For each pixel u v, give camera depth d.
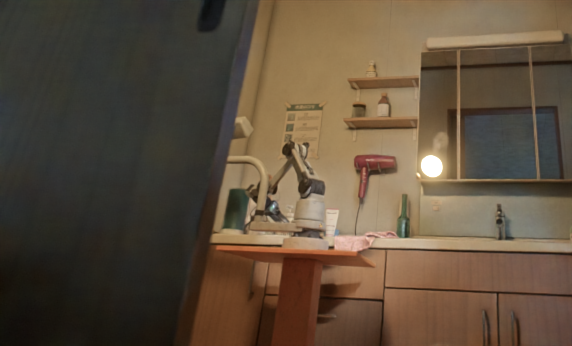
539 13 2.723
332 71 2.826
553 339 1.616
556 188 2.301
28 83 0.741
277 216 1.952
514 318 1.663
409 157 2.518
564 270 1.695
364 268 1.828
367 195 2.477
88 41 0.754
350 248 1.846
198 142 0.639
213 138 0.638
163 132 0.657
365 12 2.956
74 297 0.583
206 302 1.889
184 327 0.555
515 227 2.264
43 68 0.748
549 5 2.732
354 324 1.753
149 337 0.546
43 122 0.704
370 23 2.915
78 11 0.786
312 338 1.488
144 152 0.649
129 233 0.604
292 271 1.507
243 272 1.910
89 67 0.731
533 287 1.692
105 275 0.587
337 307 1.789
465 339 1.665
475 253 1.775
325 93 2.774
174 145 0.645
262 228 1.569
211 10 0.746
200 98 0.668
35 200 0.651
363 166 2.461
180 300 0.556
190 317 0.566
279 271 1.885
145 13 0.755
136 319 0.557
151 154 0.646
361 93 2.729
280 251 1.391
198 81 0.681
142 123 0.669
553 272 1.699
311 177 1.668
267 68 2.923
